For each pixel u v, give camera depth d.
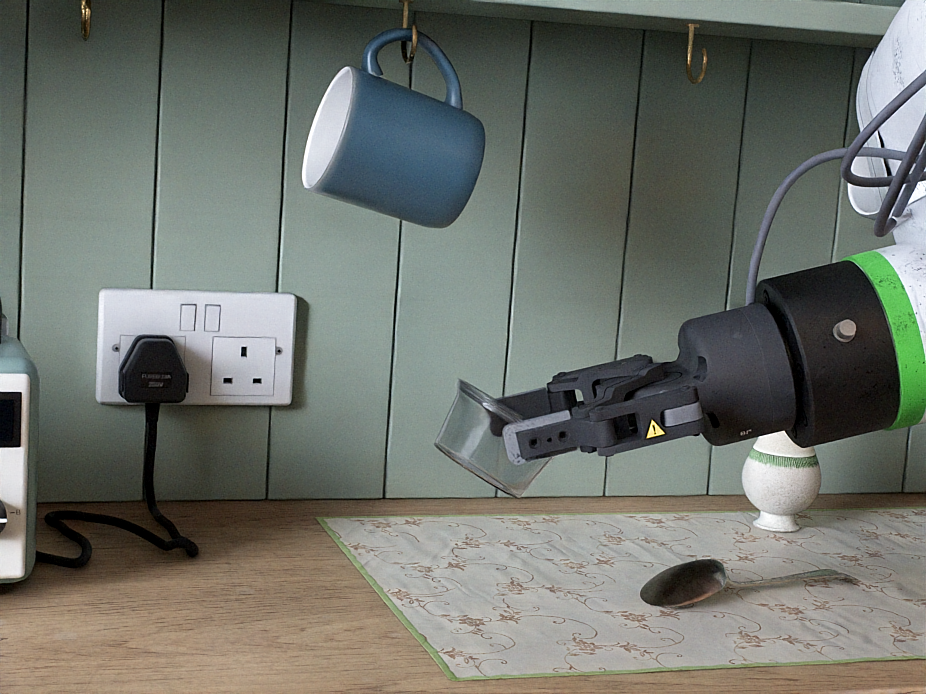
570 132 1.311
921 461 1.464
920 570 1.220
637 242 1.345
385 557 1.160
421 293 1.298
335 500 1.307
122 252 1.223
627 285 1.349
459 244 1.300
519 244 1.315
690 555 1.217
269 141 1.241
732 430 0.935
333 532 1.214
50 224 1.204
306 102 1.244
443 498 1.337
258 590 1.070
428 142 1.050
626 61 1.314
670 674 0.969
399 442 1.315
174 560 1.122
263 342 1.257
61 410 1.231
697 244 1.361
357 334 1.289
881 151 0.937
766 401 0.927
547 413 0.991
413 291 1.296
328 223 1.266
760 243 0.962
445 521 1.265
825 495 1.438
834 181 1.388
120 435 1.248
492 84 1.284
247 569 1.113
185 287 1.242
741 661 0.996
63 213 1.206
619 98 1.318
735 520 1.326
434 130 1.054
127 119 1.207
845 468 1.442
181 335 1.238
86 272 1.218
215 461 1.273
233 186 1.239
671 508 1.356
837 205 1.396
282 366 1.265
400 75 1.261
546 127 1.304
